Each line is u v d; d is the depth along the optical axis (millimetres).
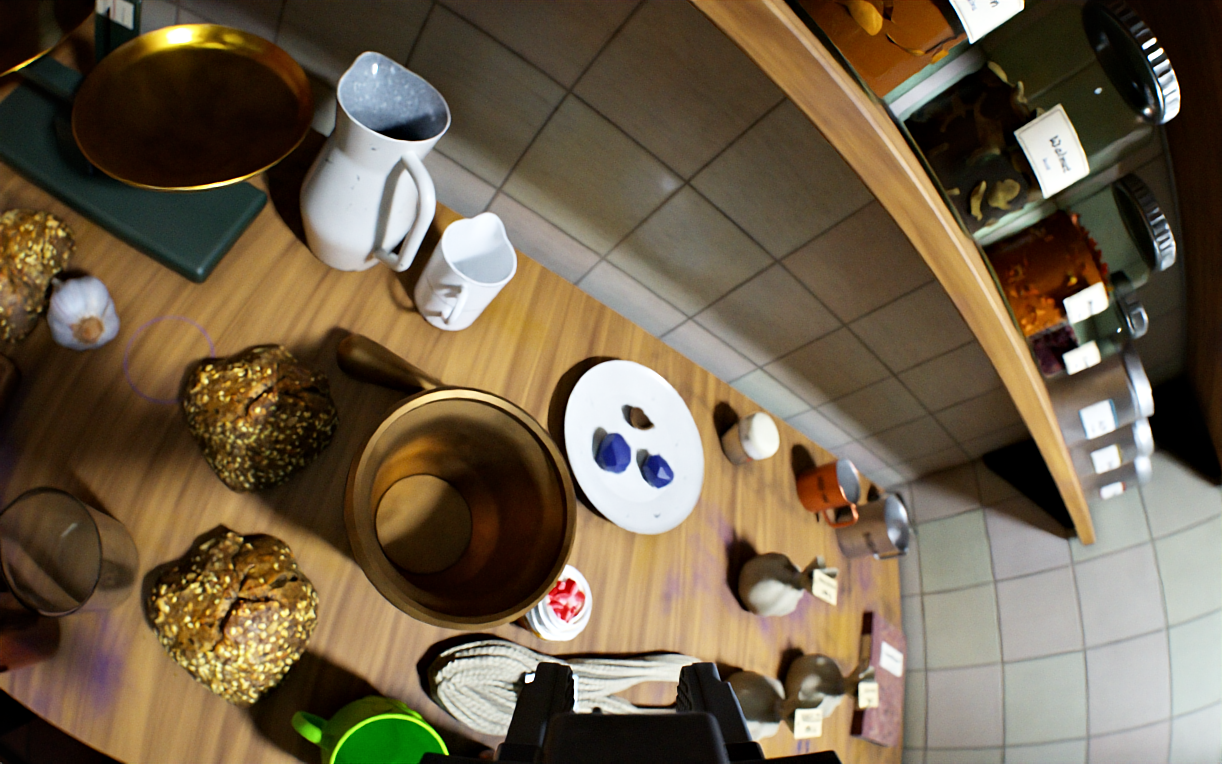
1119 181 261
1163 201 327
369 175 321
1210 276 301
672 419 591
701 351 703
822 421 808
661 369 634
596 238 558
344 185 324
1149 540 497
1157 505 506
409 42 380
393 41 379
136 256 290
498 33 370
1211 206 240
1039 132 211
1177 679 353
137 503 245
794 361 687
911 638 785
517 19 358
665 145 445
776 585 527
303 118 286
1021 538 699
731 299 606
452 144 474
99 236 270
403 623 335
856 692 507
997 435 756
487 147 473
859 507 755
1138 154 304
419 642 336
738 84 381
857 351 644
